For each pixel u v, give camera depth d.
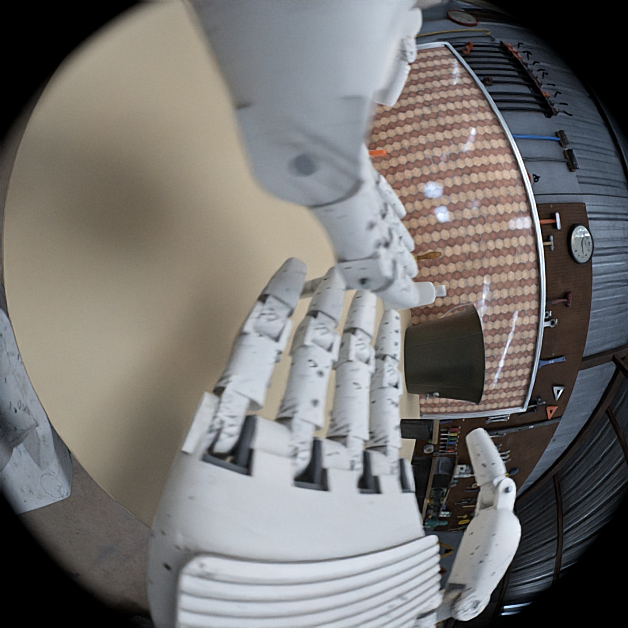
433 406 0.909
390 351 0.097
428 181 0.605
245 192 0.146
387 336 0.102
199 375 0.104
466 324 0.506
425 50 0.299
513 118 0.576
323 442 0.054
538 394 1.125
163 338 0.090
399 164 0.627
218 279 0.123
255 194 0.155
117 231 0.069
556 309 0.906
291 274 0.080
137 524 0.365
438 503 2.208
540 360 1.048
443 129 0.484
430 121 0.491
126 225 0.073
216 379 0.113
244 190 0.145
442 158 0.541
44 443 0.121
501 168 0.438
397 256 0.079
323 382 0.067
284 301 0.073
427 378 0.545
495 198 0.500
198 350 0.106
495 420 1.408
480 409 0.783
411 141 0.565
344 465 0.051
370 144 0.639
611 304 0.541
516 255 0.529
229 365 0.054
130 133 0.061
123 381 0.068
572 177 0.480
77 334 0.051
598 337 0.700
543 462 1.228
